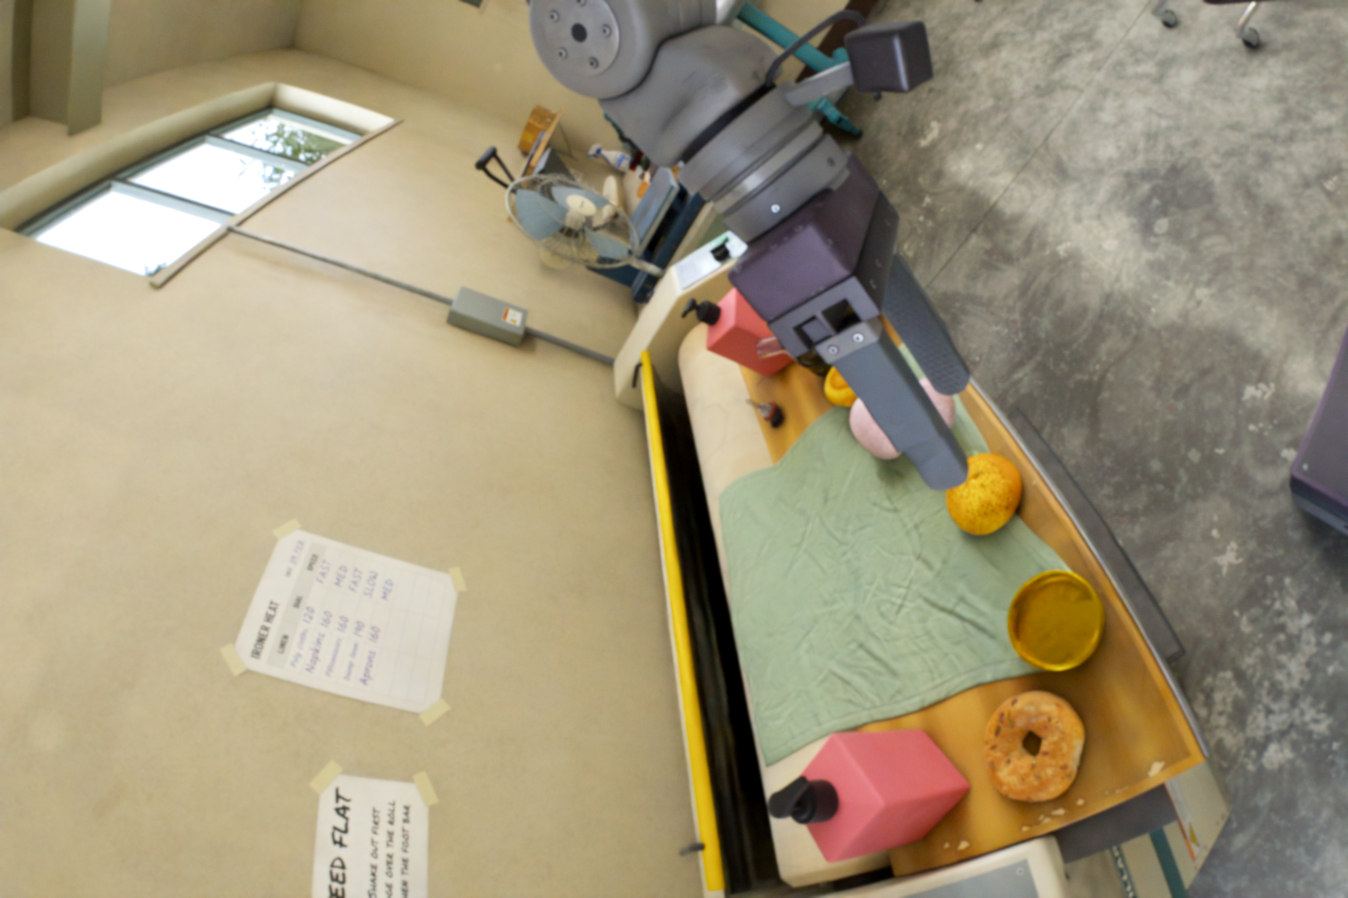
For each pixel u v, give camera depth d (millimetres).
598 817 661
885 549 545
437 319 1249
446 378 1125
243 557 637
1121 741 273
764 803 621
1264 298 737
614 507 1124
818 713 524
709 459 877
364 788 534
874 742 383
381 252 1322
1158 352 979
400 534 817
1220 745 635
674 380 1237
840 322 213
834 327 207
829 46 2783
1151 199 1024
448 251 1500
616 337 1639
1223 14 759
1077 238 1239
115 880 290
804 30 2711
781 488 739
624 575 1009
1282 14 592
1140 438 990
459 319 1254
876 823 321
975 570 439
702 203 1537
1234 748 607
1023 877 278
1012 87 1535
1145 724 262
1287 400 676
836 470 653
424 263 1390
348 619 674
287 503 733
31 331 579
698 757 550
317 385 917
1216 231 851
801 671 563
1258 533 693
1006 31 1583
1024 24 1496
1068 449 1165
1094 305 1165
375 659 658
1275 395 702
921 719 435
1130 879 297
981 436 473
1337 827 365
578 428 1242
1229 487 771
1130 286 1070
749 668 627
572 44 182
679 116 191
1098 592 329
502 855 562
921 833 370
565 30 177
